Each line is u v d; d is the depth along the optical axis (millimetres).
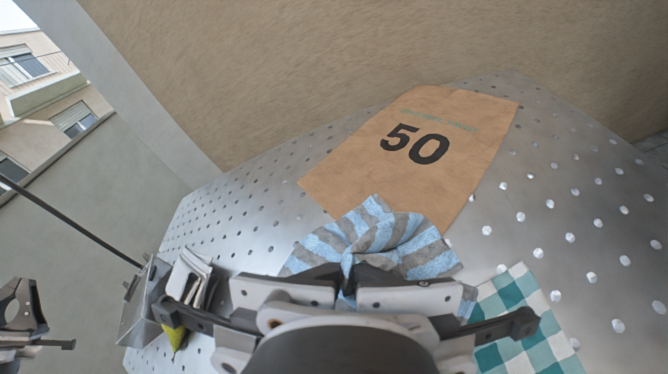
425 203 249
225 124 569
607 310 66
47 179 731
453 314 62
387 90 506
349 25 376
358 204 298
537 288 112
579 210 128
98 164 1271
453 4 303
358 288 71
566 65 326
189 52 377
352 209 297
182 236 511
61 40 203
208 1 287
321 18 362
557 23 249
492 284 143
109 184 1388
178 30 321
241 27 358
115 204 1429
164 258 491
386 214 225
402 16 350
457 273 178
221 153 655
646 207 74
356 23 372
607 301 69
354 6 339
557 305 98
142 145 1914
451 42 382
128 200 1612
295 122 582
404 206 261
